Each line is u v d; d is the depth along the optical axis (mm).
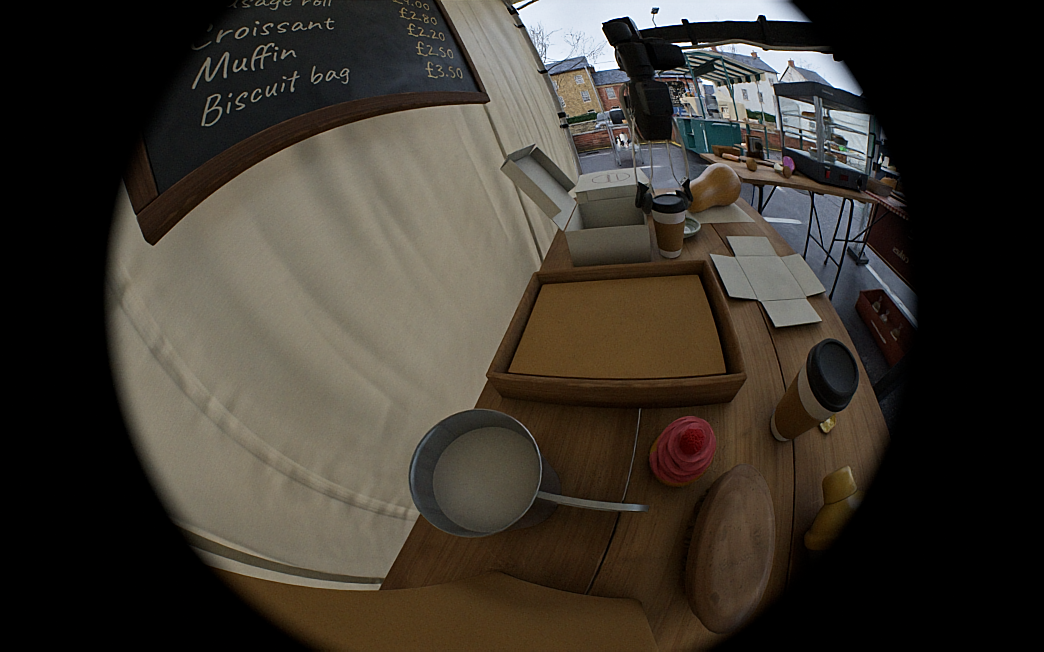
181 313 55
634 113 251
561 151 1175
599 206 501
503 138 586
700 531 66
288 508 106
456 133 432
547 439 228
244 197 112
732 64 1203
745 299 240
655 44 142
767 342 177
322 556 100
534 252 744
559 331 300
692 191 422
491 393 301
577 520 145
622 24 146
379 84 190
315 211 197
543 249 794
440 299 395
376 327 274
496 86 545
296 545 79
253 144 81
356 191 251
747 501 53
